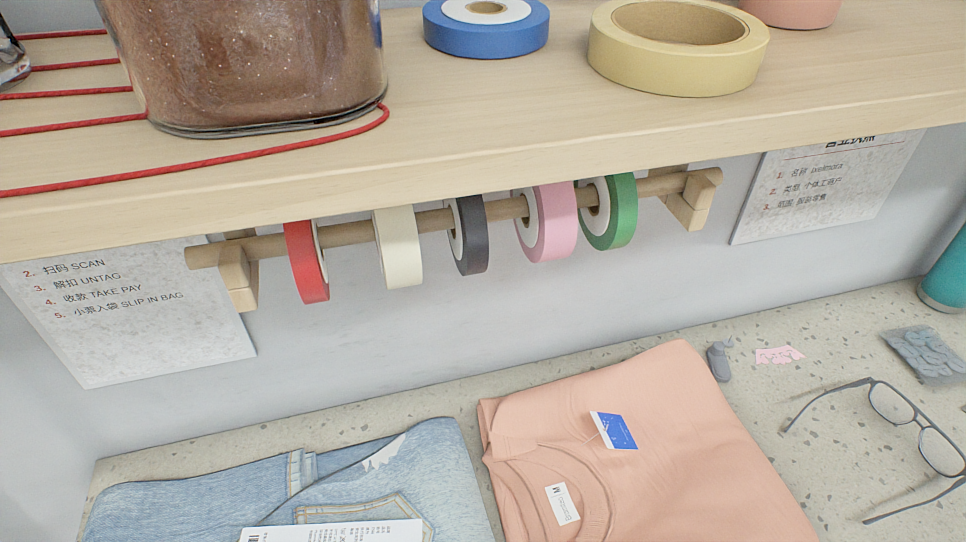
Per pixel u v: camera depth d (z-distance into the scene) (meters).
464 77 0.323
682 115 0.294
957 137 0.704
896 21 0.417
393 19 0.392
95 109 0.282
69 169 0.241
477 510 0.570
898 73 0.343
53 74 0.311
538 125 0.282
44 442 0.597
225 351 0.578
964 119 0.346
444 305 0.636
